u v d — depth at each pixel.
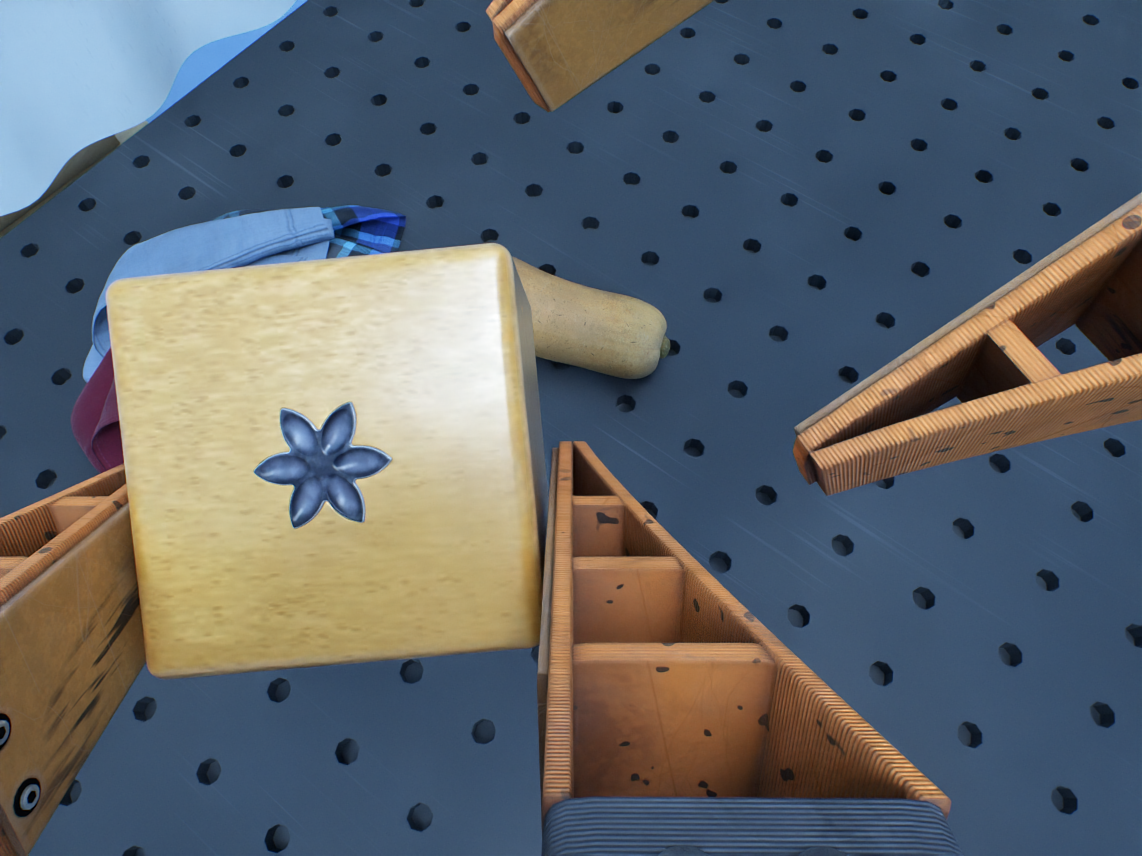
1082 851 0.369
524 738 0.395
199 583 0.092
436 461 0.091
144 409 0.091
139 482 0.091
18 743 0.076
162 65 0.578
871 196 0.537
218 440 0.091
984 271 0.509
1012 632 0.412
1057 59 0.589
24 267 0.525
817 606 0.420
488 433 0.091
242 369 0.091
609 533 0.095
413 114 0.577
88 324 0.505
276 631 0.092
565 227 0.531
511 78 0.591
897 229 0.525
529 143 0.563
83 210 0.552
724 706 0.067
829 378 0.478
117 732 0.399
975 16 0.610
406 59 0.602
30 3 0.483
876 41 0.601
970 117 0.566
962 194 0.536
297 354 0.091
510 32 0.097
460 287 0.090
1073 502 0.442
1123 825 0.373
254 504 0.091
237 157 0.563
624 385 0.479
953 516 0.440
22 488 0.457
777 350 0.487
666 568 0.079
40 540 0.094
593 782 0.072
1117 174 0.541
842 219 0.529
